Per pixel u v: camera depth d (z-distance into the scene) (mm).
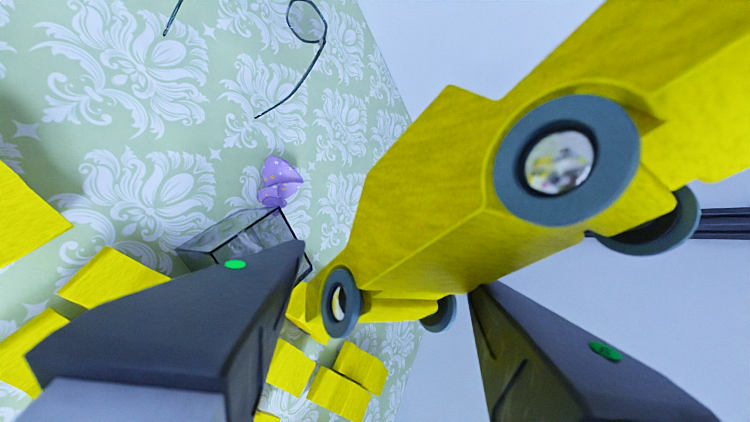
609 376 56
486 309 86
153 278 244
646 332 472
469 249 66
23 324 209
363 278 76
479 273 82
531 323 72
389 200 73
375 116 536
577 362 59
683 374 421
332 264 91
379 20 510
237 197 332
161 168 276
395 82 585
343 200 466
